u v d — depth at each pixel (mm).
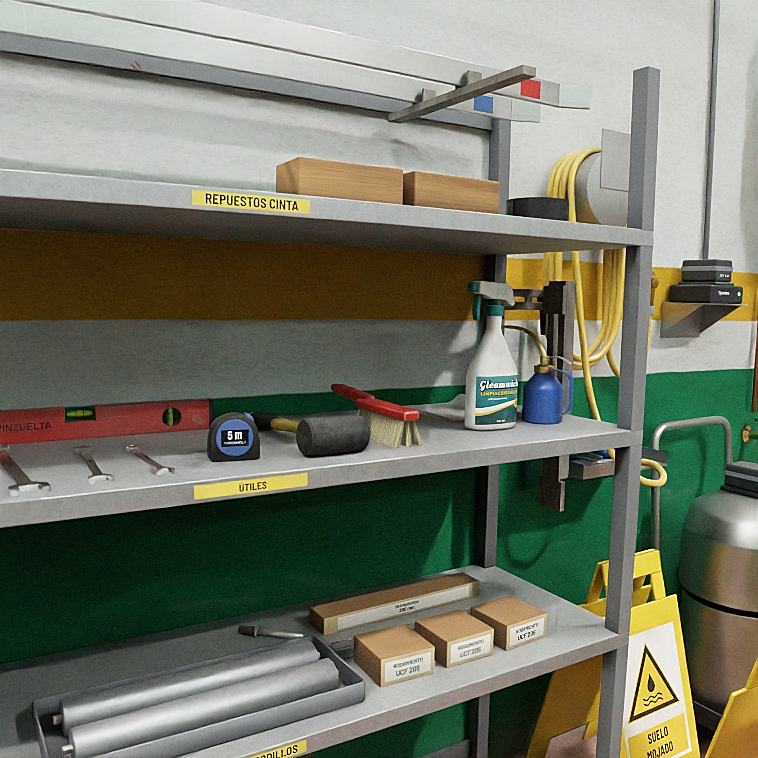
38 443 1145
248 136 1383
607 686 1432
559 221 1217
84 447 1101
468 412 1334
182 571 1401
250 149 1388
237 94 1363
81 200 831
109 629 1338
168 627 1397
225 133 1359
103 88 1240
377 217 1035
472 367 1328
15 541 1240
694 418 2084
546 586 1923
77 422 1184
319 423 1078
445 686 1207
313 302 1489
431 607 1518
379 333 1577
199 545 1414
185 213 942
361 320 1551
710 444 2236
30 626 1265
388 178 1145
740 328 2259
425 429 1339
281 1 1388
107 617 1334
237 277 1400
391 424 1191
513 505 1831
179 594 1402
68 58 1191
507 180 1667
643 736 1661
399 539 1660
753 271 2266
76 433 1185
